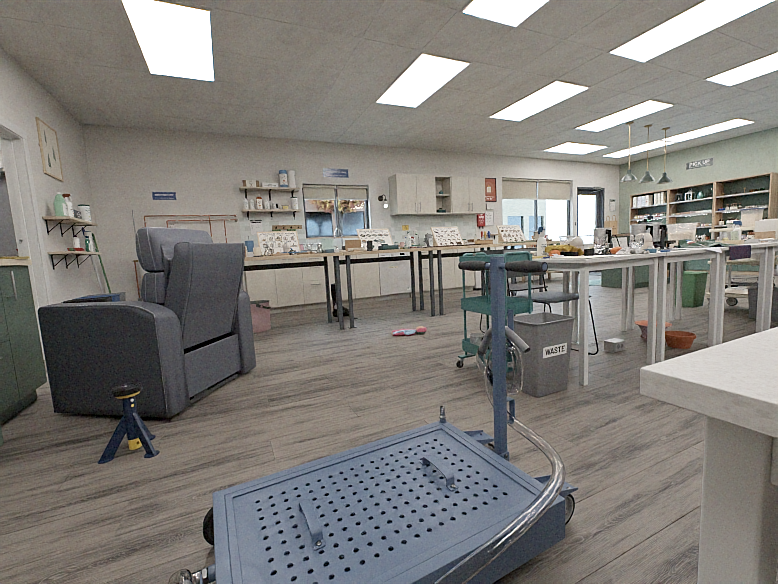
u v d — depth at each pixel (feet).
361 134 19.057
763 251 9.465
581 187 28.701
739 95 16.401
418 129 18.760
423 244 21.780
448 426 4.355
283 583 2.393
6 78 10.030
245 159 18.336
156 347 6.070
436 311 15.845
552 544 2.979
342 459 3.782
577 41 11.270
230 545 2.718
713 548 0.895
